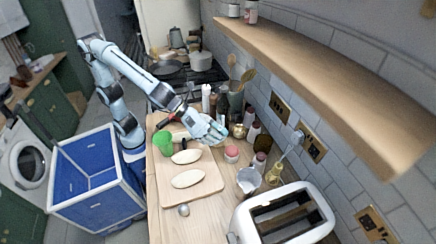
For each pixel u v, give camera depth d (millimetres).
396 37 245
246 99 1026
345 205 435
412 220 245
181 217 553
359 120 195
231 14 598
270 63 341
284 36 450
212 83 1218
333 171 470
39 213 1131
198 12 1675
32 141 1247
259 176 560
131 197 1030
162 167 678
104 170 1457
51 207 745
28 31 1653
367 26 296
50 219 1251
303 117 567
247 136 800
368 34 299
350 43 342
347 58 347
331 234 483
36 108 1387
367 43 303
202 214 561
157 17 1595
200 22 1806
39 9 1560
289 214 381
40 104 1453
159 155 722
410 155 150
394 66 259
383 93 242
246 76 740
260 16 663
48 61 1739
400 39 239
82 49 610
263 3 629
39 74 1508
